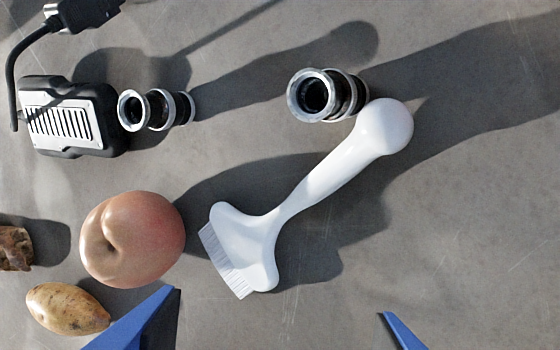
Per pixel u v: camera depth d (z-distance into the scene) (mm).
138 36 401
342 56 306
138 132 418
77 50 447
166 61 388
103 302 484
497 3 255
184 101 365
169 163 403
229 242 357
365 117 266
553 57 244
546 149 252
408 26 282
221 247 368
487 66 262
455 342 294
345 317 334
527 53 251
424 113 284
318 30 313
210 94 369
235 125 360
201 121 378
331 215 328
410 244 301
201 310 409
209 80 367
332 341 343
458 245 285
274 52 333
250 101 350
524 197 262
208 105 371
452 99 274
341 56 307
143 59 402
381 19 289
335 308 337
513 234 267
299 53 323
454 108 275
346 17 301
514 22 252
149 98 338
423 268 298
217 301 397
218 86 363
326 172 302
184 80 381
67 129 424
